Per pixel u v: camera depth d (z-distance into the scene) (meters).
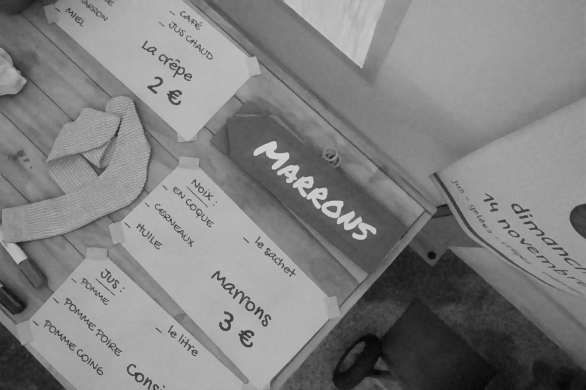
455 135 0.751
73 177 0.684
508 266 1.108
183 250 0.672
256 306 0.660
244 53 0.714
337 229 0.648
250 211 0.680
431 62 0.622
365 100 0.929
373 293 1.403
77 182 0.683
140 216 0.679
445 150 0.832
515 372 1.368
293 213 0.661
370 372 1.258
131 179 0.683
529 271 0.728
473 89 0.600
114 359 0.651
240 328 0.656
